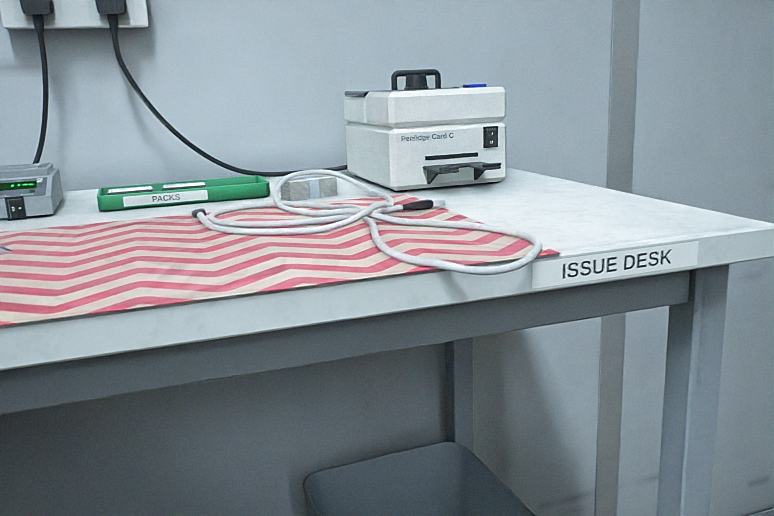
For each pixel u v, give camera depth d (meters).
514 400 1.310
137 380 0.490
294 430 1.180
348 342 0.535
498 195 0.801
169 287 0.484
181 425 1.116
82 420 1.065
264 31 1.029
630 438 1.421
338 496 0.993
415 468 1.030
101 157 0.995
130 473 1.106
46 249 0.614
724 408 1.486
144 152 1.012
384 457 1.010
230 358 0.508
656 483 1.470
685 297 0.631
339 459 1.219
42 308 0.448
